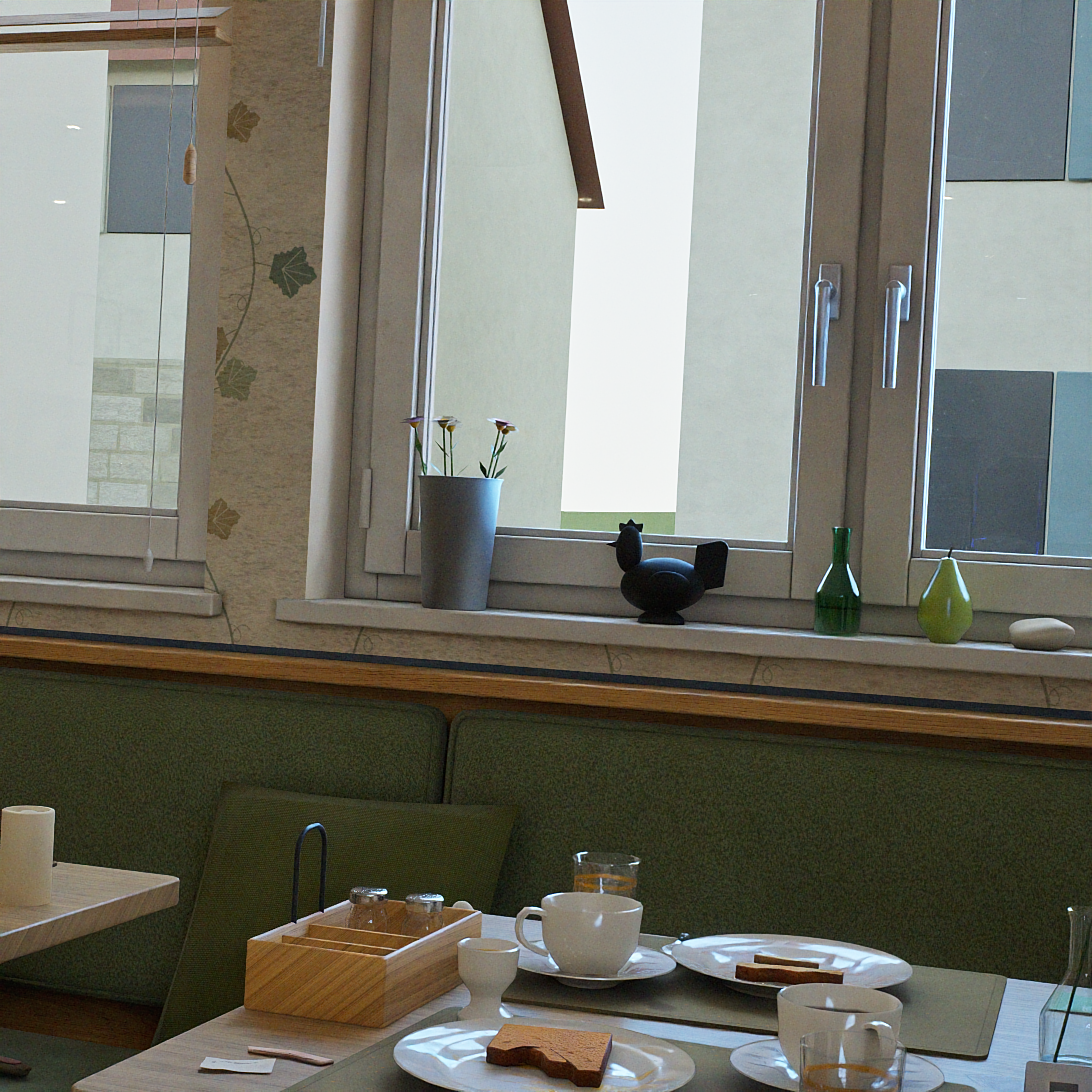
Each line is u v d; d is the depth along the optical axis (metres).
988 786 2.205
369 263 2.669
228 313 2.610
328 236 2.579
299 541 2.575
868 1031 1.332
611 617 2.522
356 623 2.516
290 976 1.522
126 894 1.957
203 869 2.420
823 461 2.444
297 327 2.577
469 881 2.280
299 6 2.577
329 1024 1.502
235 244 2.607
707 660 2.395
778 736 2.302
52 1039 2.467
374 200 2.667
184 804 2.522
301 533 2.574
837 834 2.259
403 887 2.272
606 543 2.536
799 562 2.453
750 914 2.284
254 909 2.301
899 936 2.229
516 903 2.369
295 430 2.577
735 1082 1.389
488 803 2.395
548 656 2.462
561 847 2.358
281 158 2.585
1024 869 2.185
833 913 2.260
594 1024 1.450
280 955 1.525
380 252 2.641
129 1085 1.319
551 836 2.364
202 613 2.589
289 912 2.285
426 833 2.310
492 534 2.515
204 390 2.727
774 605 2.486
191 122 2.508
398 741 2.443
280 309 2.585
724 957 1.749
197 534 2.730
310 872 2.307
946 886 2.216
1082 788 2.179
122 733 2.554
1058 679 2.260
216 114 2.721
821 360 2.395
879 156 2.444
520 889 2.369
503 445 2.509
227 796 2.446
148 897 1.993
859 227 2.441
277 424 2.586
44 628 2.701
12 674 2.641
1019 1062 1.497
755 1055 1.397
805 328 2.454
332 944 1.568
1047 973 2.168
